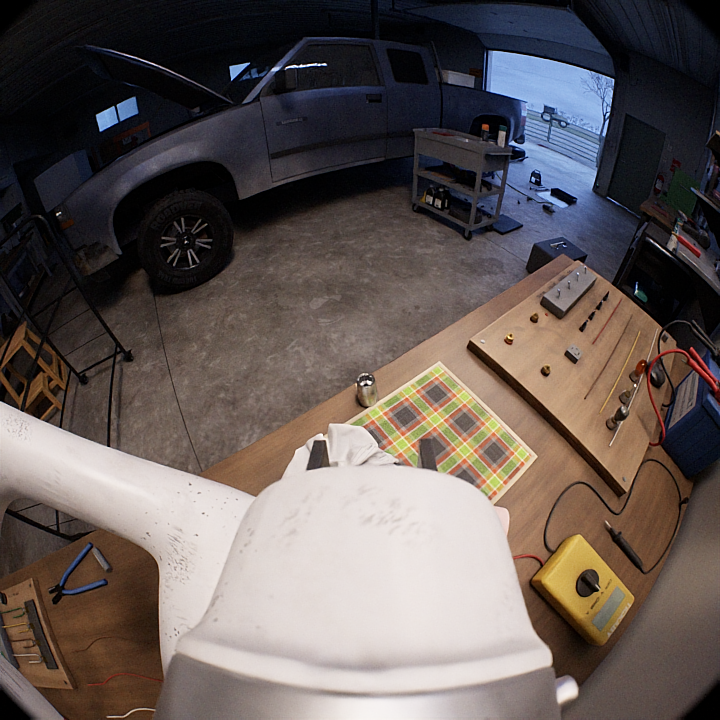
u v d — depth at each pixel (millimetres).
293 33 5090
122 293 2315
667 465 340
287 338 1812
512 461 398
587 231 2868
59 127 3708
